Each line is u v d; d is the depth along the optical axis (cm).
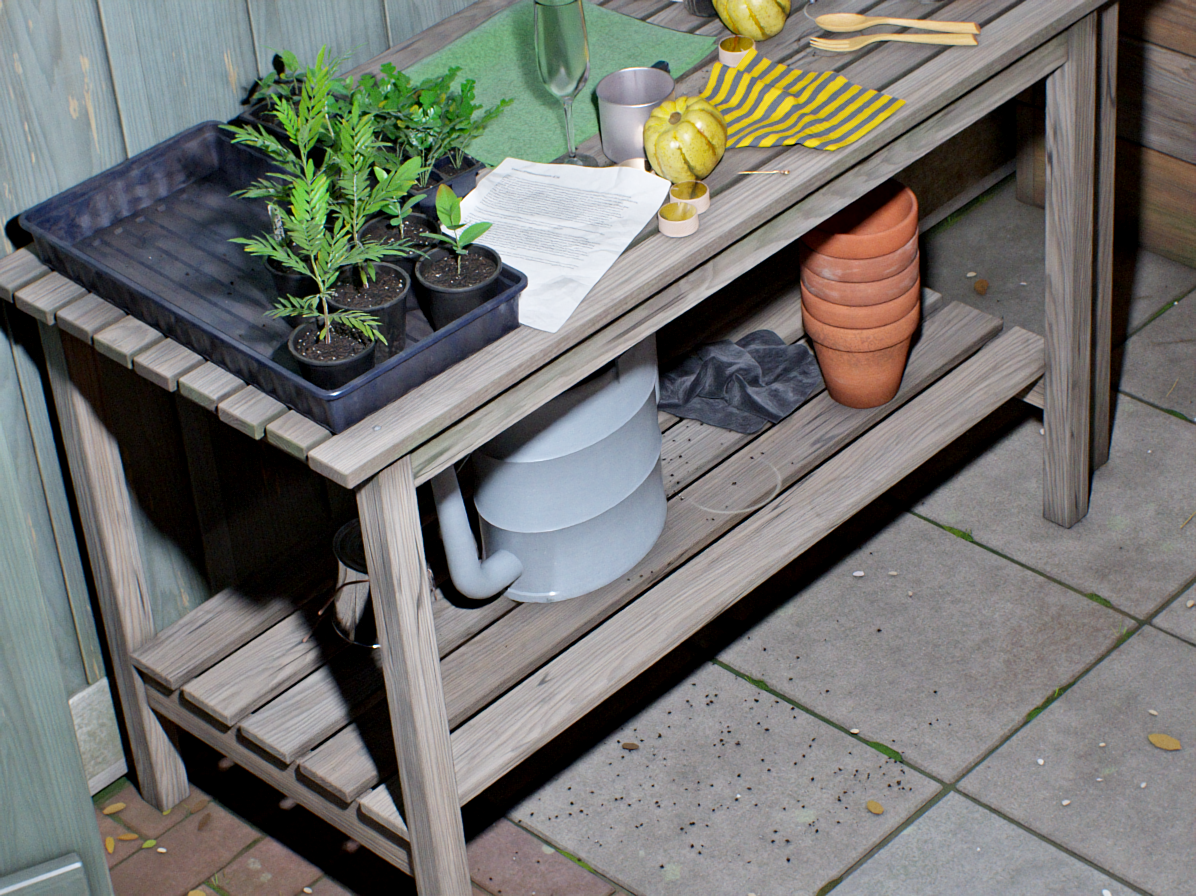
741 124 347.0
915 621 399.7
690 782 377.7
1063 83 374.3
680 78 358.3
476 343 312.7
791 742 382.3
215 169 347.9
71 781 333.8
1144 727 379.2
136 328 322.6
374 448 301.4
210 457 375.7
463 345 311.3
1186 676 386.4
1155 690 384.7
